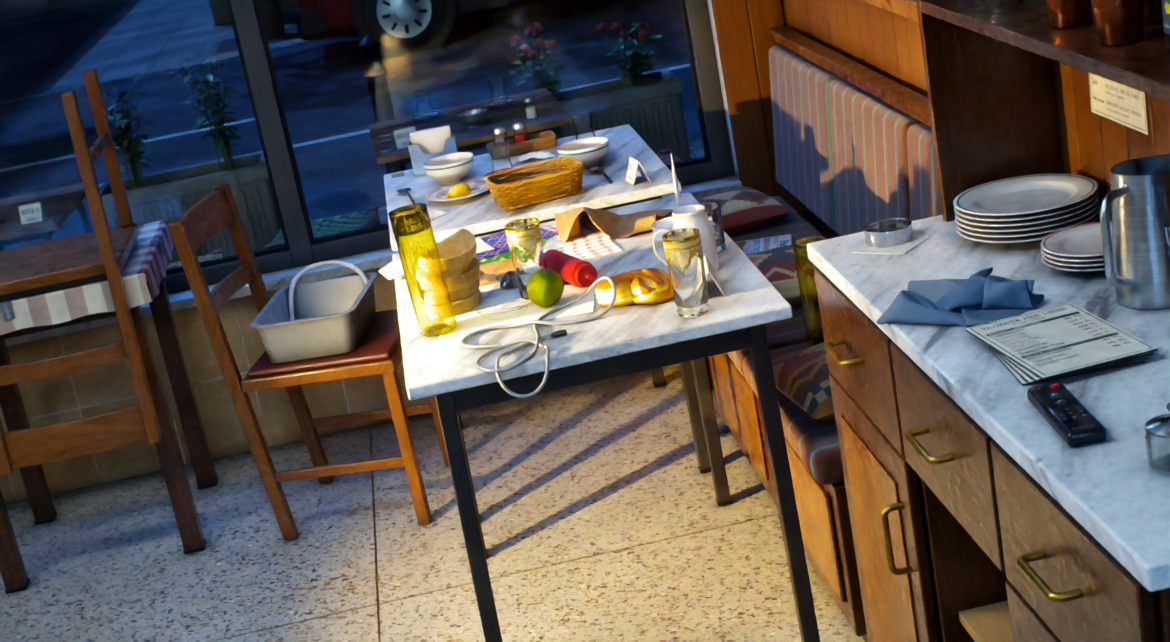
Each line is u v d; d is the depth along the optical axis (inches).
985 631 106.41
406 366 127.90
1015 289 100.25
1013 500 85.78
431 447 197.48
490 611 130.58
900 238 116.68
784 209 187.97
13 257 178.56
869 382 111.09
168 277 200.89
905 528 109.81
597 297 132.37
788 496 131.17
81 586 178.06
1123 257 96.91
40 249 179.87
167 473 178.30
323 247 202.25
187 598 170.53
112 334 200.90
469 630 153.29
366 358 172.24
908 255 114.44
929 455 95.18
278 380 173.54
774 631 143.29
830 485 130.99
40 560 186.69
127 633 165.44
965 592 109.05
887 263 113.63
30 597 177.76
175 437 178.40
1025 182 116.90
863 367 111.87
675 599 151.79
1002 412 87.17
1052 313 97.39
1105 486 77.31
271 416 206.10
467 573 164.38
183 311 201.22
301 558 174.68
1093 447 81.37
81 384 202.07
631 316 129.43
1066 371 89.05
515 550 167.30
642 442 187.43
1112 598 74.61
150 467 205.93
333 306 185.31
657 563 159.09
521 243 136.10
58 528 194.65
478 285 139.22
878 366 107.76
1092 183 113.22
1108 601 75.19
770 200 188.71
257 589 169.55
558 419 198.59
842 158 170.70
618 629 148.49
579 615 152.21
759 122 202.25
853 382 115.69
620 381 206.83
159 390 175.78
